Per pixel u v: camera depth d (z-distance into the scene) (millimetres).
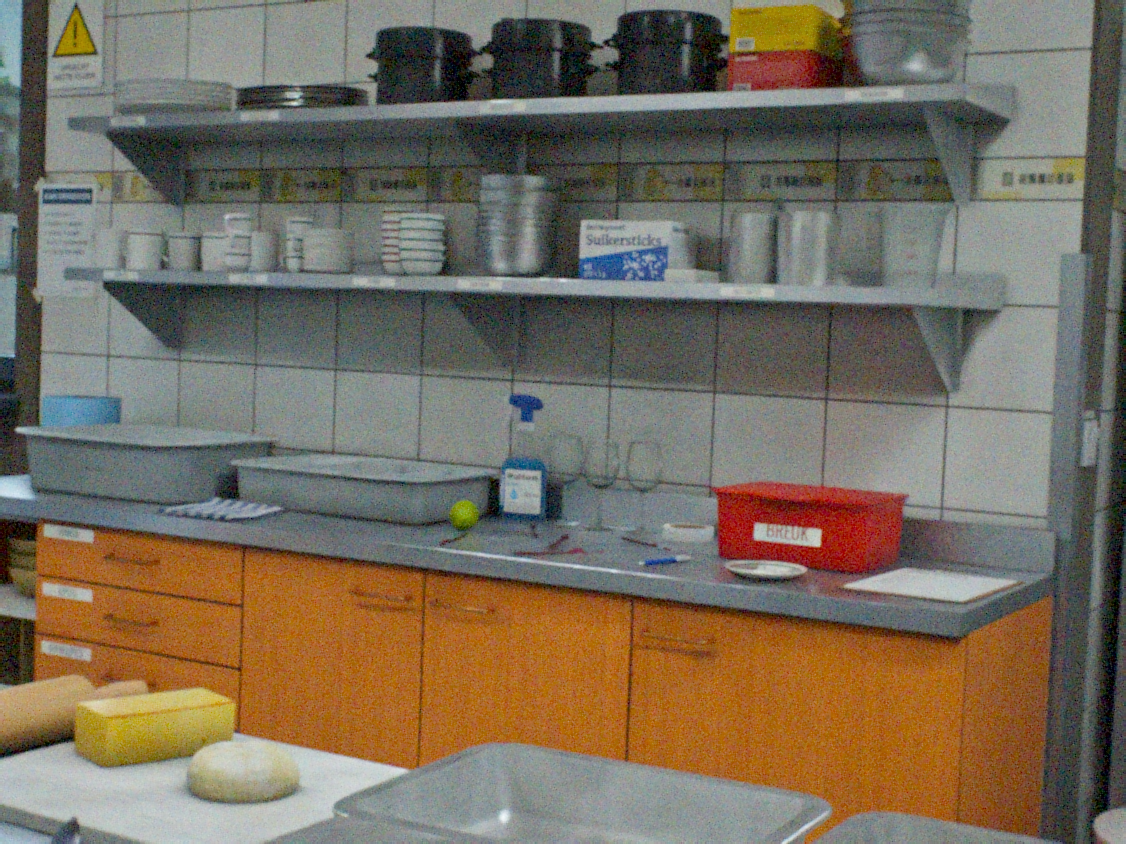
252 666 3449
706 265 3543
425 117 3531
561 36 3448
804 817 1288
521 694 3122
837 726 2810
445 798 1388
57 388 4519
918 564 3223
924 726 2735
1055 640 3196
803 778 2844
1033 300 3201
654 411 3615
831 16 3263
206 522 3471
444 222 3874
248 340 4179
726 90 3509
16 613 3837
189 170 4263
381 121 3629
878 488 3367
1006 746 2956
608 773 1420
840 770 2810
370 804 1297
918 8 3045
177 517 3511
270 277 3752
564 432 3730
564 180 3711
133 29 4343
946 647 2712
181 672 3547
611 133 3648
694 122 3429
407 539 3294
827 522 3074
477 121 3560
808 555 3098
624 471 3657
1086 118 3141
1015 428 3226
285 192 4106
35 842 1360
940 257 3289
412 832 1102
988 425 3252
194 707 1573
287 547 3365
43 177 4521
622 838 1404
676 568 3043
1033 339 3203
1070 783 3308
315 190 4060
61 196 4489
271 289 4138
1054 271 3180
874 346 3362
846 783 2805
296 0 4072
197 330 4263
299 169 4085
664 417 3604
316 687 3366
